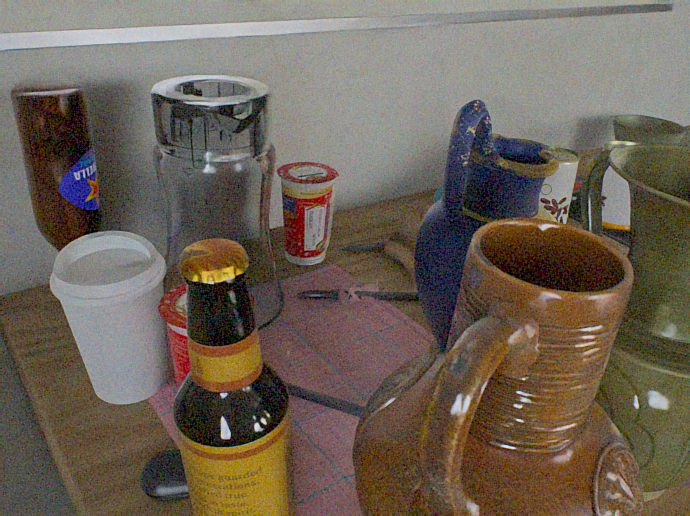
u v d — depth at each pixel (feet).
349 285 2.369
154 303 1.644
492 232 1.009
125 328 1.603
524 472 0.965
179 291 1.591
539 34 3.317
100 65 2.094
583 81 3.718
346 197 2.989
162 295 1.691
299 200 2.350
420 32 2.839
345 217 2.920
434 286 1.732
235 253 0.945
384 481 1.033
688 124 4.719
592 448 1.021
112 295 1.541
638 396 1.296
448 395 0.760
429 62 2.945
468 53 3.069
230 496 1.077
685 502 1.548
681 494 1.569
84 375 1.846
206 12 2.170
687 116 4.657
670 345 1.319
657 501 1.546
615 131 3.784
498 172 1.593
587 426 1.044
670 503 1.543
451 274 1.673
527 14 3.100
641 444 1.322
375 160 3.000
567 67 3.573
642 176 1.399
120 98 2.177
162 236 2.496
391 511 1.013
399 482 1.011
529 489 0.953
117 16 2.007
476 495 0.952
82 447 1.602
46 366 1.873
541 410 0.931
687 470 1.354
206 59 2.301
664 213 1.233
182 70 2.265
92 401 1.752
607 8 3.454
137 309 1.597
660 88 4.266
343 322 2.149
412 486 0.992
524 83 3.410
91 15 1.961
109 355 1.637
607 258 0.975
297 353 1.985
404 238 2.632
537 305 0.850
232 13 2.226
